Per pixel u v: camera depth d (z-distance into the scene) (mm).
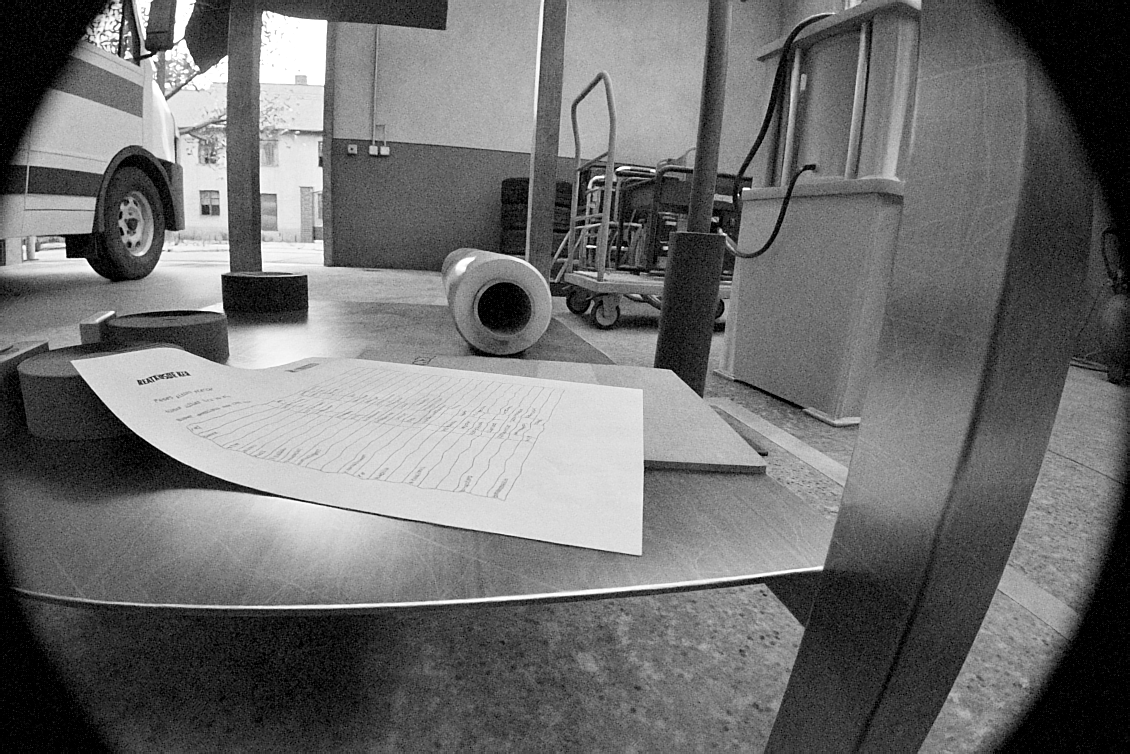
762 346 1216
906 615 136
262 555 161
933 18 123
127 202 2897
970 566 134
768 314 1194
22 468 192
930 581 131
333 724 307
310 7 761
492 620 420
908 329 140
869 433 154
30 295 2139
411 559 168
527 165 5115
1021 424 123
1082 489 727
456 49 4694
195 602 136
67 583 132
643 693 354
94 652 323
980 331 118
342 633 389
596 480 230
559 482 226
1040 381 121
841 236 979
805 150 1113
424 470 228
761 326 1219
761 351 1220
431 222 5081
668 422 313
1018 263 109
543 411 317
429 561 168
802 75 4922
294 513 189
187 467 216
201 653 347
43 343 263
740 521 207
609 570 170
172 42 2625
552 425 293
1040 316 115
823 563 179
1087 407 1321
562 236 4709
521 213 4574
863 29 911
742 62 5238
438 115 4828
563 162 5175
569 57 4909
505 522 194
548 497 214
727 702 348
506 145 5025
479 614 426
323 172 4680
